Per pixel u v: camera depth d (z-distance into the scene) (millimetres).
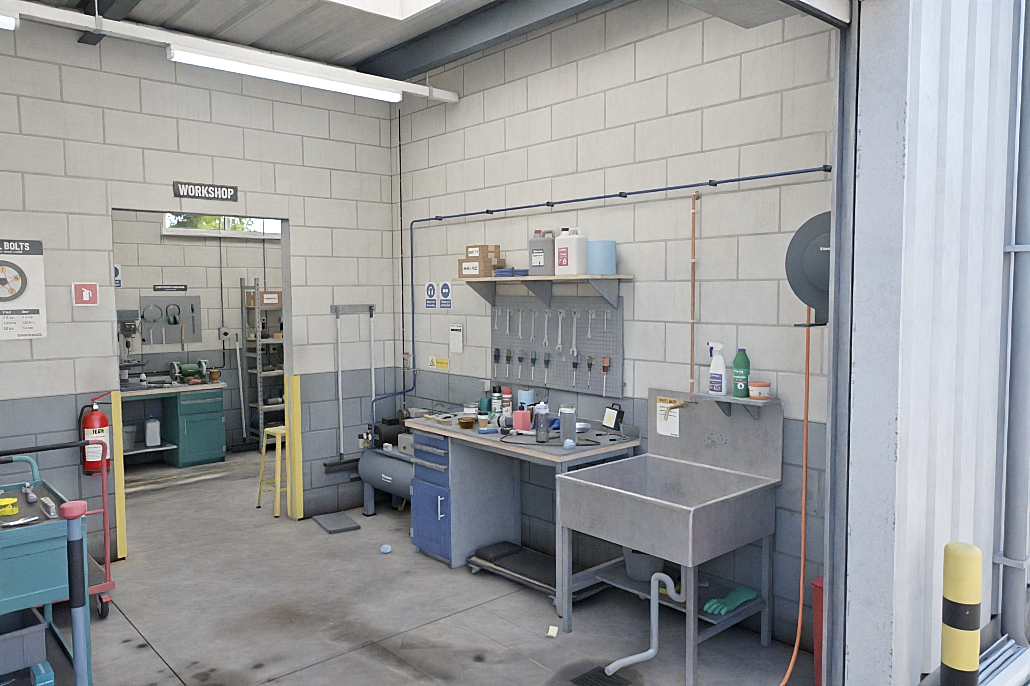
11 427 4544
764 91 3686
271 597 4355
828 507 2665
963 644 2501
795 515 3675
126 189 4900
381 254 6178
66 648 3240
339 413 5943
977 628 2499
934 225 2664
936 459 2718
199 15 4836
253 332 8524
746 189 3787
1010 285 3178
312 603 4267
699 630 3897
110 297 4866
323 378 5883
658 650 3685
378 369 6207
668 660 3586
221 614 4134
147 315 7765
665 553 3345
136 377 7738
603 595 4347
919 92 2471
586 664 3552
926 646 2766
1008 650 3028
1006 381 3201
